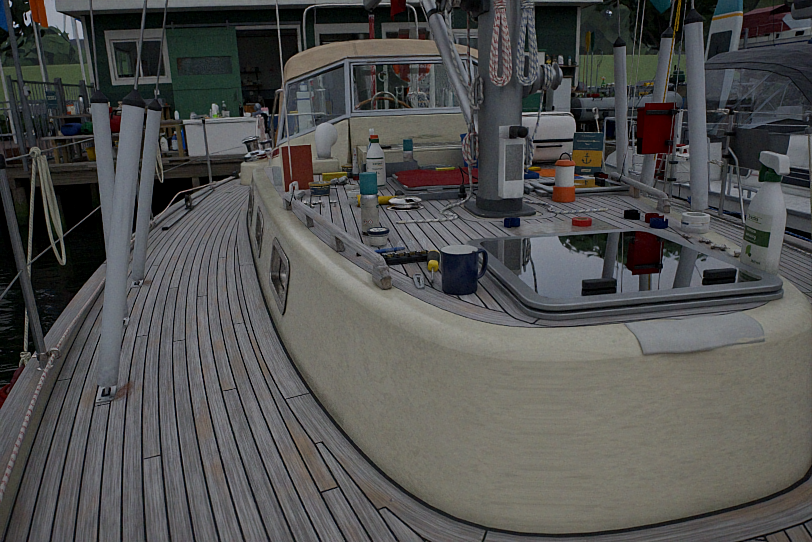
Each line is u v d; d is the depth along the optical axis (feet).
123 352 5.879
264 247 7.919
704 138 5.830
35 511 3.522
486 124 6.496
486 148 6.571
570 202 7.282
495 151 6.475
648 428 3.210
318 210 7.326
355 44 13.873
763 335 3.270
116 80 35.386
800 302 3.614
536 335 3.263
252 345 5.956
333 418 4.518
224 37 35.372
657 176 13.435
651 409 3.202
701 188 5.948
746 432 3.318
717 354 3.193
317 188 8.387
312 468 3.899
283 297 6.020
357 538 3.248
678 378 3.217
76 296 7.468
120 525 3.393
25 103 25.937
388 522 3.367
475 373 3.269
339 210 7.274
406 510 3.463
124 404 4.825
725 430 3.278
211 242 10.608
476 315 3.587
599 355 3.142
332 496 3.610
